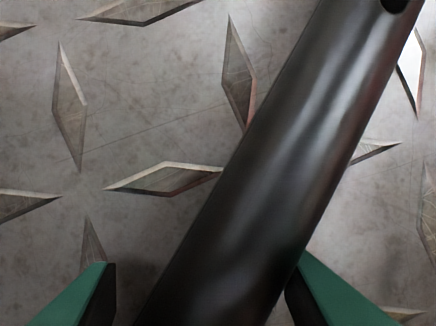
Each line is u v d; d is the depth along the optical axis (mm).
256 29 101
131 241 102
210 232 76
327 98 75
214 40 101
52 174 102
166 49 101
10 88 101
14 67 101
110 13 101
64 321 70
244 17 101
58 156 102
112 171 102
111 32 101
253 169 76
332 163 75
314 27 82
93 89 101
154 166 102
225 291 72
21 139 102
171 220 102
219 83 102
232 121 102
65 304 76
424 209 102
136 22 101
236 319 72
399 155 102
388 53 77
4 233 102
